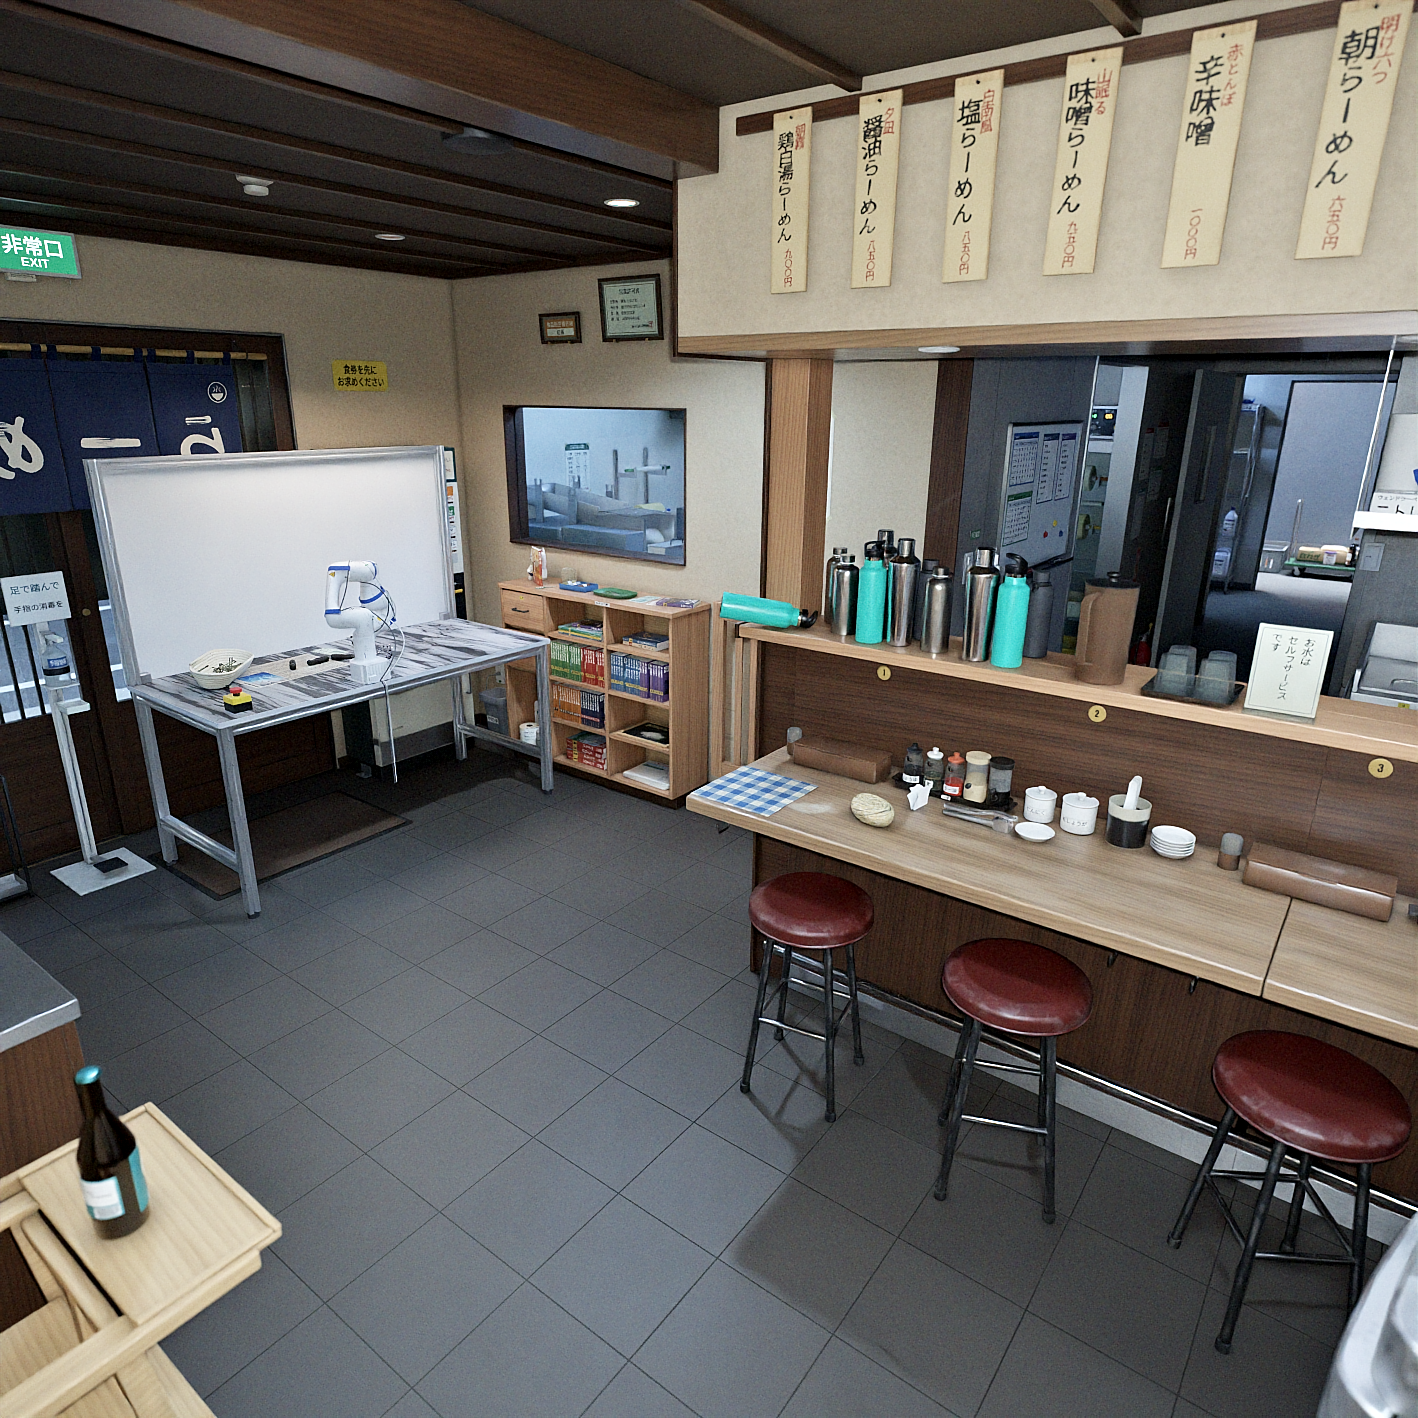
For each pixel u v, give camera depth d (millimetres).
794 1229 2209
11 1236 1625
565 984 3119
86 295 3603
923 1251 2155
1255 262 1550
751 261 2102
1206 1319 2001
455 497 4759
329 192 2975
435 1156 2410
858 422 3687
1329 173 1450
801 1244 2170
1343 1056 1921
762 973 2545
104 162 2612
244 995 3046
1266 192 1519
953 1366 1899
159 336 3842
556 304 4466
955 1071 2392
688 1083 2675
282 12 1309
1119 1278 2093
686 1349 1928
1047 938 2514
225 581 3864
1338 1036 2140
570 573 4716
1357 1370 996
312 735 4760
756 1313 2005
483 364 4859
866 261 1923
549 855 3992
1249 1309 2024
